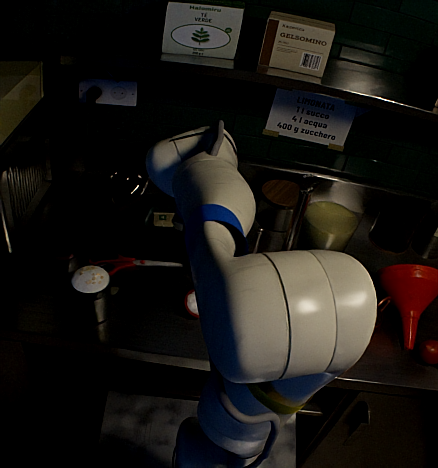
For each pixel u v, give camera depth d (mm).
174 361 1040
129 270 1149
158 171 563
